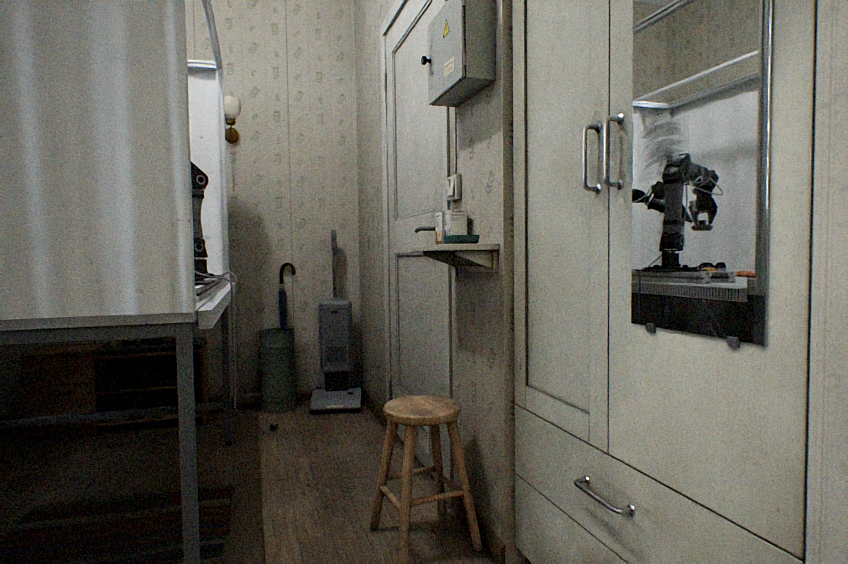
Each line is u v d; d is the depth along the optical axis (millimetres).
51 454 2561
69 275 1108
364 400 3441
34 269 1088
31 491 2154
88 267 1119
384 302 2918
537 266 1420
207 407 2611
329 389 3356
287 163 3383
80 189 1108
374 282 3137
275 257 3385
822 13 678
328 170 3463
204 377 3007
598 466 1179
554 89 1319
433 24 1738
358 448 2587
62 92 1092
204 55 3211
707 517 899
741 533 837
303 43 3383
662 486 996
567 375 1300
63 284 1104
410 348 2518
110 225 1124
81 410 2812
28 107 1071
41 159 1080
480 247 1542
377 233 3030
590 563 1218
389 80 2695
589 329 1210
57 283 1098
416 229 2122
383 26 2723
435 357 2180
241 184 3305
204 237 2633
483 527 1703
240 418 3095
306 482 2205
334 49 3443
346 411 3171
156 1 1133
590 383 1199
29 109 1072
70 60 1094
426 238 2208
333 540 1752
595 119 1156
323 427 2912
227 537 1779
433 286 2179
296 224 3416
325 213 3469
